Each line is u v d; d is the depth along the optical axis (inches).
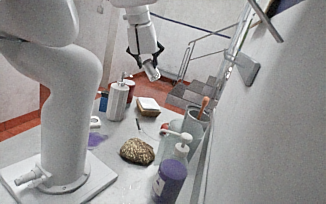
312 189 4.49
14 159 18.49
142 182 20.18
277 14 15.45
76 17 10.78
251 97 13.38
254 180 7.71
